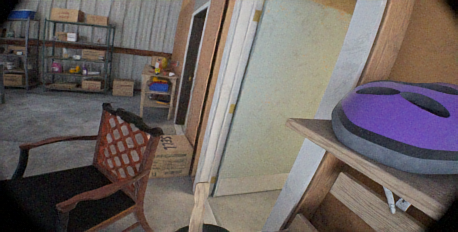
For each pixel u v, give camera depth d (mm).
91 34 4390
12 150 1834
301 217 583
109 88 4735
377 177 208
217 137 1559
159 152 1801
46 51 4224
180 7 4731
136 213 1095
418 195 167
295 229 591
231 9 1458
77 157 1993
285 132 1698
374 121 236
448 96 194
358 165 231
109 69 4824
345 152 250
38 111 2931
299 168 622
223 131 1553
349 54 498
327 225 621
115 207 977
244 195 1854
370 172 216
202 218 424
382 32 443
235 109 1495
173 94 3327
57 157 1917
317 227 657
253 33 1313
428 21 416
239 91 1584
